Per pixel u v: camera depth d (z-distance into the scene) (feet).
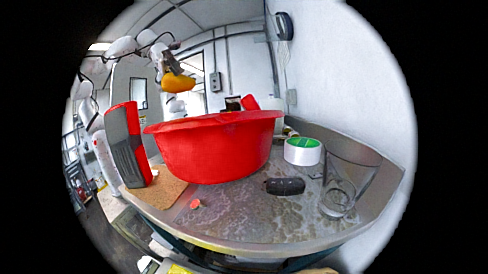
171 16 1.544
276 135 1.874
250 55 3.628
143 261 0.877
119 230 0.432
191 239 0.345
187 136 0.504
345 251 0.251
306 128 1.428
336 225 0.266
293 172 0.764
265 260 0.835
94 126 0.555
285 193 0.543
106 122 0.369
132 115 0.515
